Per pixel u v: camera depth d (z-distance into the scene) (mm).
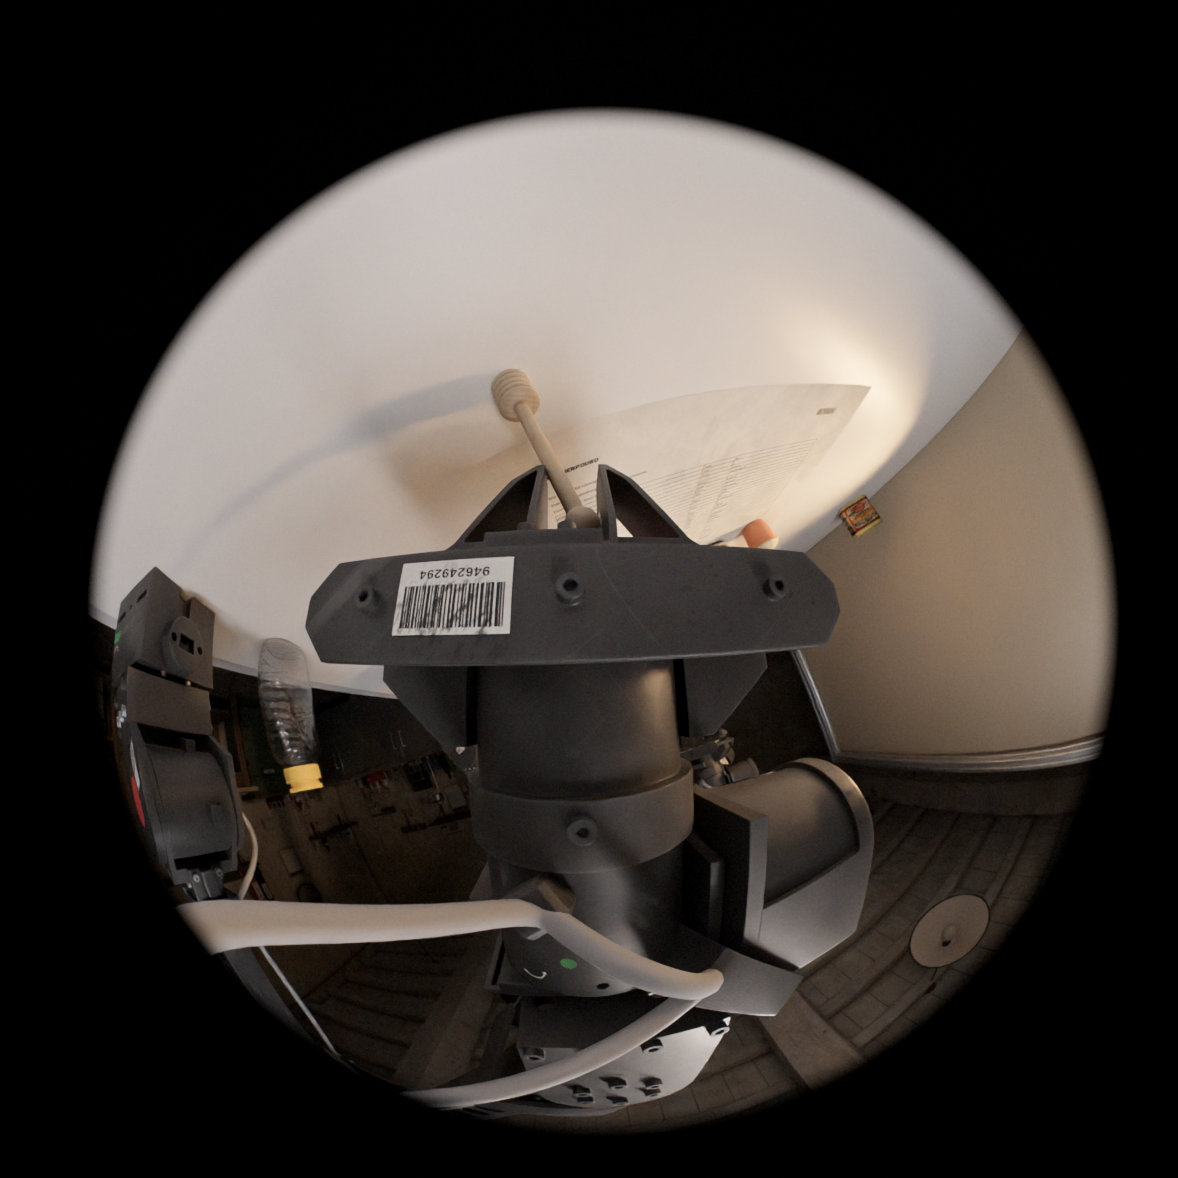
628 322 108
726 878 57
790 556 55
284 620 179
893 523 564
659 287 89
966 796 708
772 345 135
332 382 71
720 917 52
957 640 443
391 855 2239
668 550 52
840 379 172
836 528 776
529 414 111
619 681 62
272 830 1197
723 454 253
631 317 105
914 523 497
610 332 112
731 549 53
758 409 201
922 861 703
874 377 167
